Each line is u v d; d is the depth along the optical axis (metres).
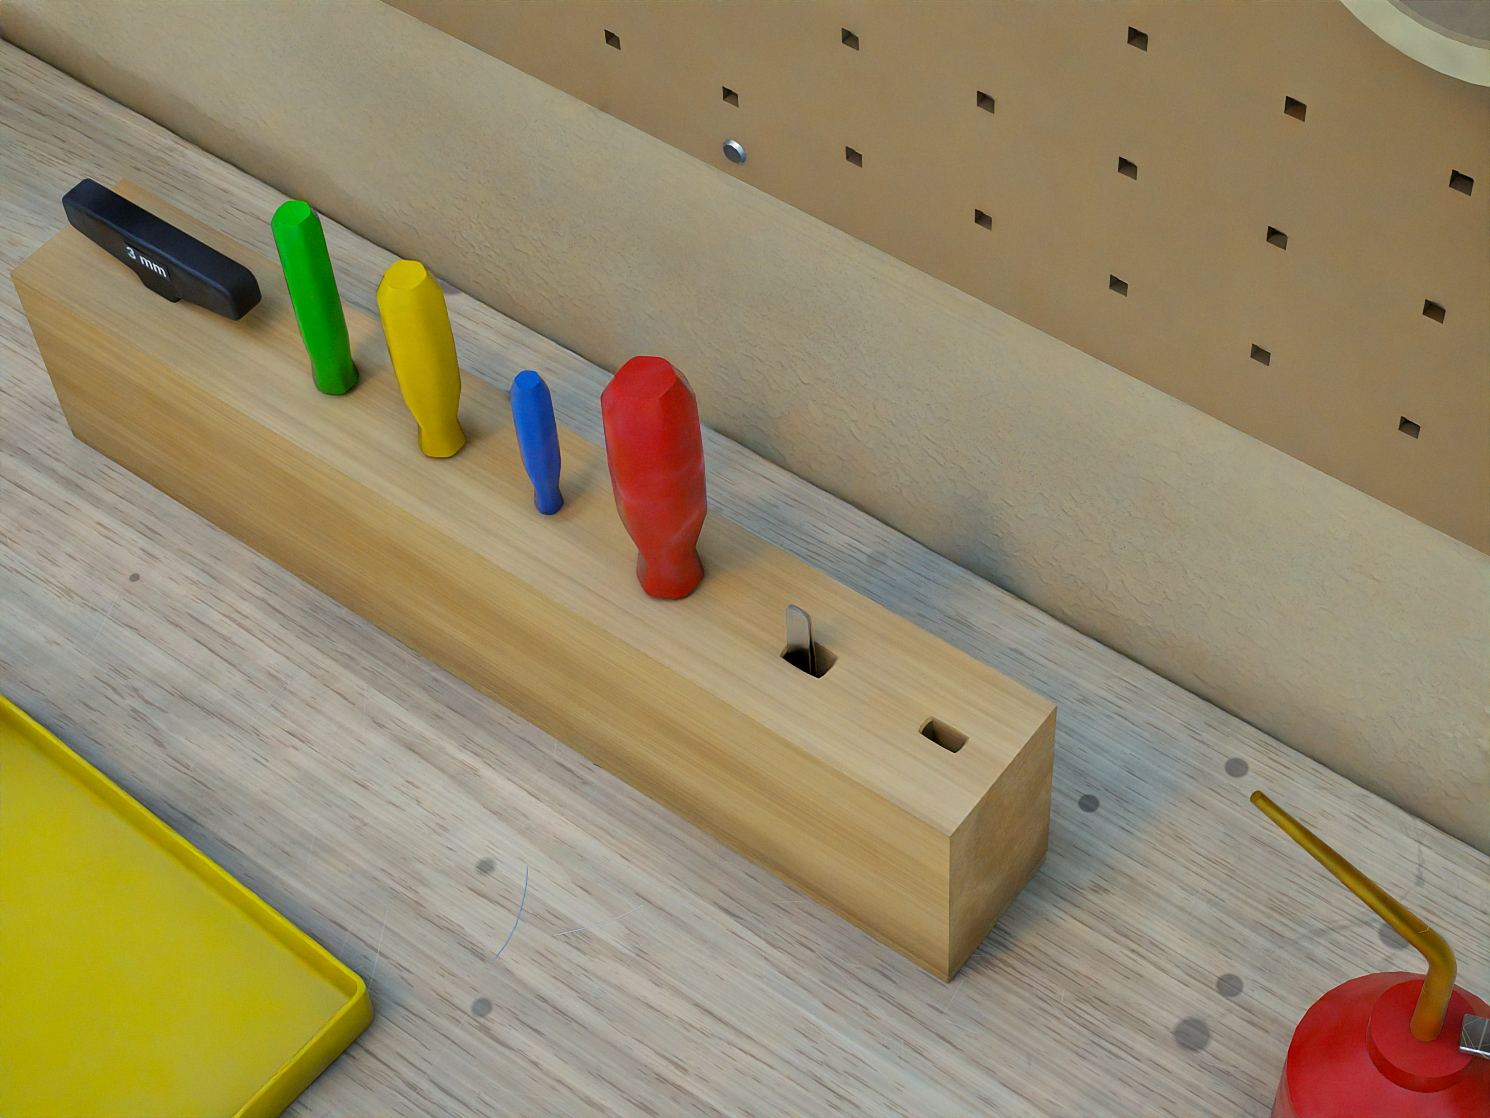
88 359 1.019
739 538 0.915
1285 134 0.757
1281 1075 0.846
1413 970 0.908
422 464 0.942
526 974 0.926
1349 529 0.896
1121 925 0.925
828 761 0.859
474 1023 0.916
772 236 0.992
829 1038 0.905
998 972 0.917
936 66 0.832
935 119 0.850
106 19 1.205
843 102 0.874
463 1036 0.913
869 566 1.024
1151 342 0.858
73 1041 0.917
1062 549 1.012
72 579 1.041
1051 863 0.941
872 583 1.019
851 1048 0.902
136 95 1.237
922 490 1.045
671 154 0.997
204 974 0.930
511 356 1.098
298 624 1.022
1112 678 0.987
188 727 0.996
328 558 1.003
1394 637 0.920
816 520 1.038
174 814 0.973
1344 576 0.915
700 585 0.904
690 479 0.852
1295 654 0.963
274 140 1.183
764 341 1.044
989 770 0.853
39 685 1.011
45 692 1.009
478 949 0.933
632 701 0.919
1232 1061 0.892
